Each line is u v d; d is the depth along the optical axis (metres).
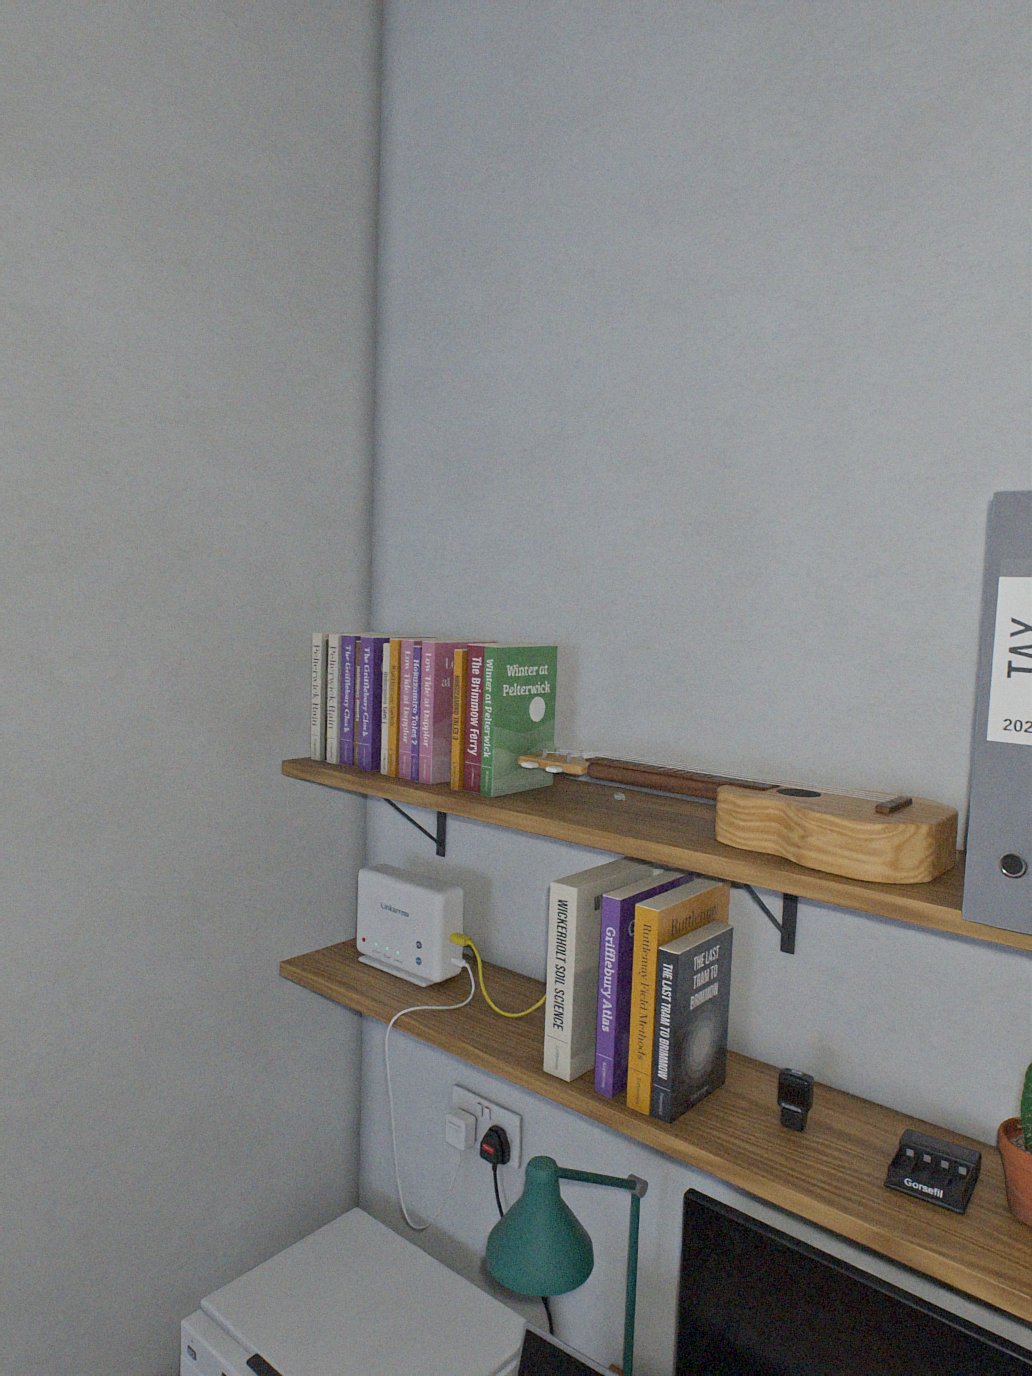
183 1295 1.497
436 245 1.533
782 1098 1.066
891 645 1.096
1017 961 1.025
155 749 1.386
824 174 1.122
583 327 1.355
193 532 1.404
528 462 1.430
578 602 1.382
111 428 1.298
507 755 1.262
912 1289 1.113
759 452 1.190
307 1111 1.658
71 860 1.304
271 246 1.464
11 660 1.223
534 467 1.423
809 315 1.141
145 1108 1.420
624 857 1.276
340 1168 1.728
